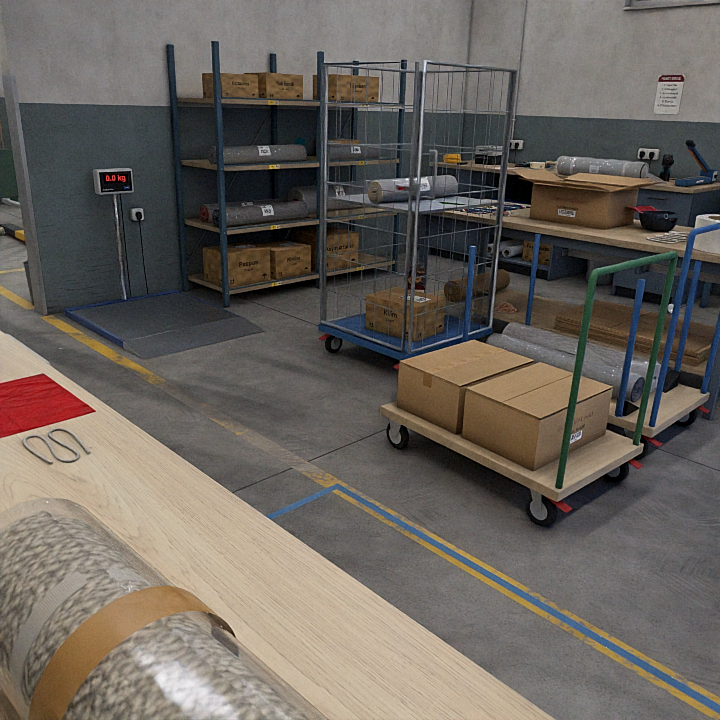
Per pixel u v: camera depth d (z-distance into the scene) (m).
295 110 5.647
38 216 4.477
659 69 5.646
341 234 5.635
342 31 5.763
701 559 2.311
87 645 0.578
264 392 3.533
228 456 2.886
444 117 6.917
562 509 2.369
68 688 0.559
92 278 4.838
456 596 2.100
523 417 2.445
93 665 0.562
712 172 5.343
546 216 3.983
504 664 1.848
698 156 5.137
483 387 2.639
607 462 2.543
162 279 5.219
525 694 1.756
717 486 2.770
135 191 4.886
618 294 5.621
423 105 3.176
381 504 2.572
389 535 2.388
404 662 0.787
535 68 6.428
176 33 4.786
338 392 3.562
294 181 5.834
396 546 2.330
